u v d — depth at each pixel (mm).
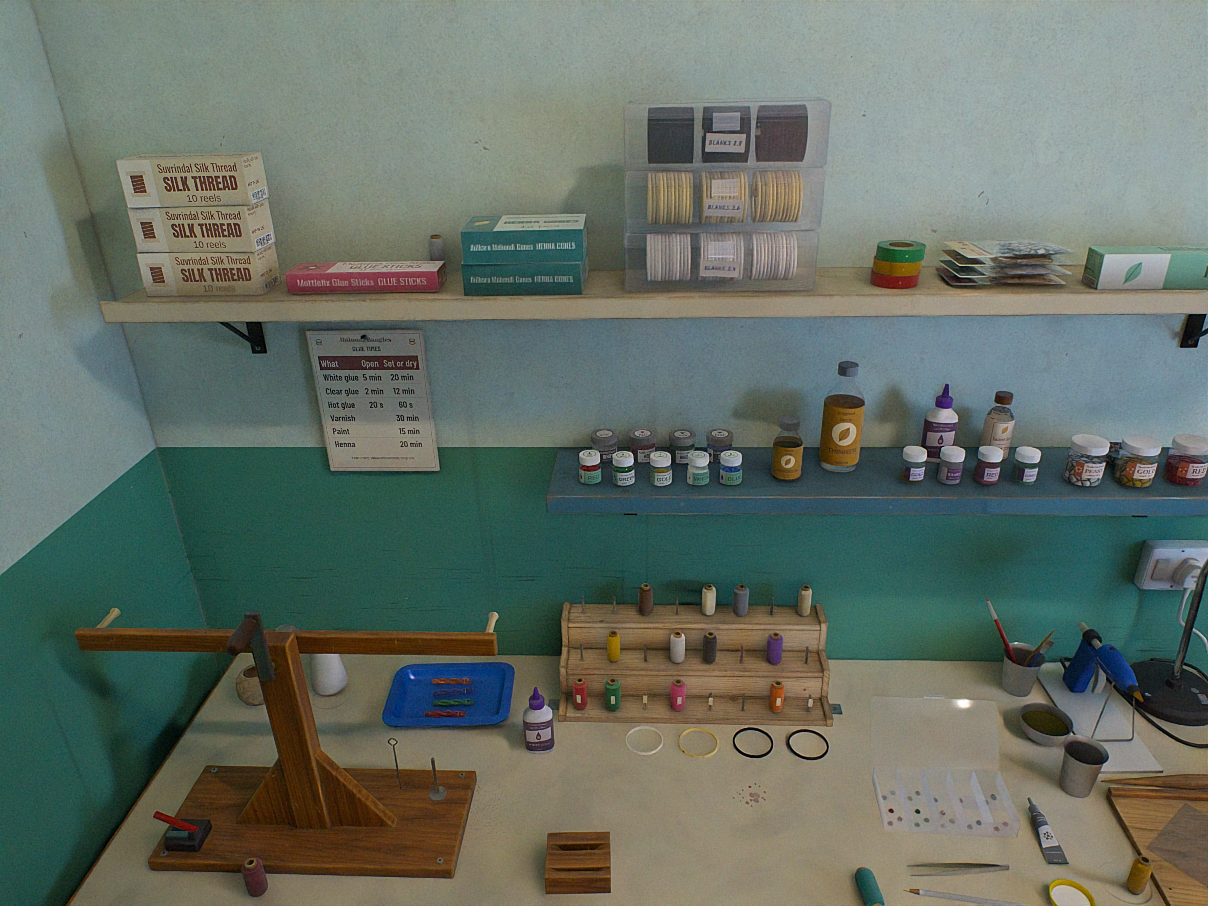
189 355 1404
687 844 1245
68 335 1259
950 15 1136
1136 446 1244
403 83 1206
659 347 1358
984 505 1243
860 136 1207
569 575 1557
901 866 1204
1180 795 1277
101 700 1335
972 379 1356
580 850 1218
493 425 1432
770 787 1336
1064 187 1224
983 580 1519
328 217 1294
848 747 1407
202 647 1166
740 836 1256
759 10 1144
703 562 1531
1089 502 1233
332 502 1514
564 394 1401
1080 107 1177
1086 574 1503
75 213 1274
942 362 1346
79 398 1283
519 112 1215
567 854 1195
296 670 1140
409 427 1430
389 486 1494
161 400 1442
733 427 1413
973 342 1330
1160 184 1216
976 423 1389
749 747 1413
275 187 1278
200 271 1206
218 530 1551
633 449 1373
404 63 1194
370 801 1245
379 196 1276
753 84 1184
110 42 1201
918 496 1244
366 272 1195
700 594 1561
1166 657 1572
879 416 1391
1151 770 1341
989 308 1116
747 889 1177
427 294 1201
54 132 1229
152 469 1470
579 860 1186
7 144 1140
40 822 1202
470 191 1266
